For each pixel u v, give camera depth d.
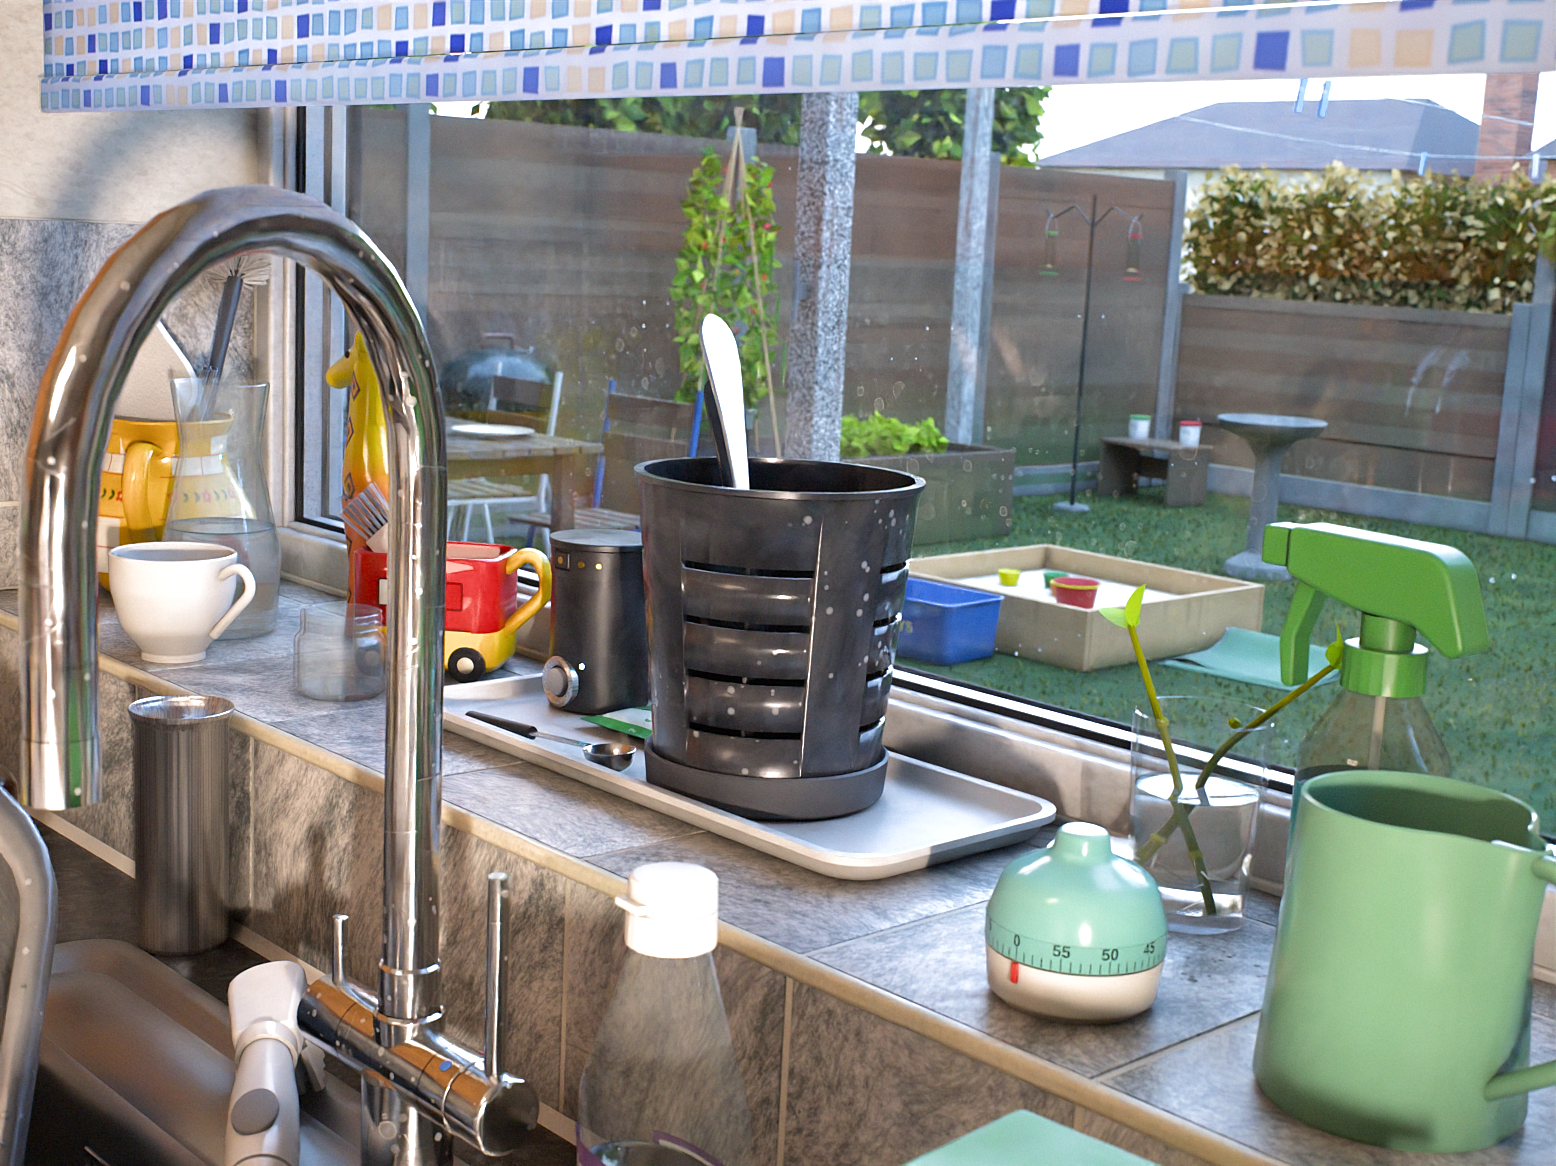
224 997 1.094
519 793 1.041
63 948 1.141
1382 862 0.665
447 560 1.270
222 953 1.158
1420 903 0.661
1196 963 0.840
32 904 0.895
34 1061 0.864
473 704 1.205
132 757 1.280
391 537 0.792
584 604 1.187
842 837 0.982
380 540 1.299
